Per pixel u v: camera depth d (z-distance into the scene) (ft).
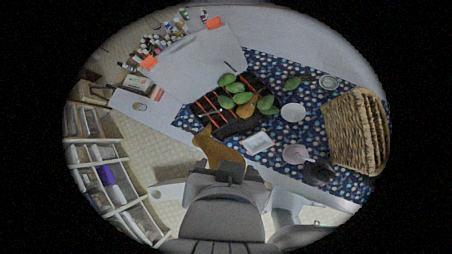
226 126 2.266
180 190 4.007
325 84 2.035
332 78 2.006
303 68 2.138
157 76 2.243
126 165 5.338
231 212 0.327
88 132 4.162
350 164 1.485
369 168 1.156
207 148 0.927
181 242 0.221
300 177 2.024
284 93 2.162
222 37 1.488
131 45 5.872
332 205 1.900
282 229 1.398
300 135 2.074
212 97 2.328
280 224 2.723
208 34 1.387
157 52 2.429
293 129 2.098
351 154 1.464
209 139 0.964
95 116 4.758
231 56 2.362
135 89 2.485
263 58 2.262
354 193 1.848
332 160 1.873
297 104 1.921
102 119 5.757
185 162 4.909
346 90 1.996
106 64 6.062
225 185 0.465
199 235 0.268
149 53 2.401
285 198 3.451
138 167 5.229
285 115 2.112
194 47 2.271
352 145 1.437
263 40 2.292
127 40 5.979
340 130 1.628
